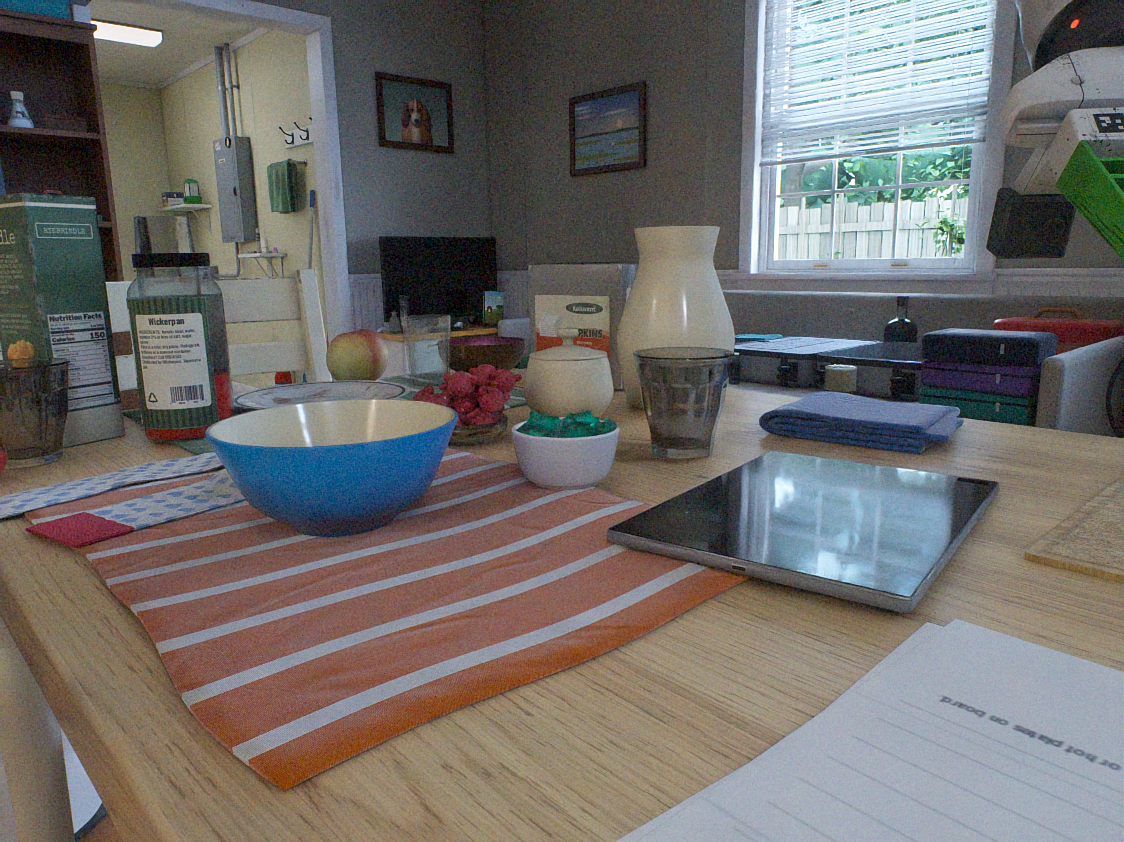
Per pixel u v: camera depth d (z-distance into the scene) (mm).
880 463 645
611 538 457
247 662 333
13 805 874
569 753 273
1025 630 356
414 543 475
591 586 404
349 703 301
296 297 1346
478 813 244
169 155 6117
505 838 233
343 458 439
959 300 2680
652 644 349
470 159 4453
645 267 869
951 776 255
